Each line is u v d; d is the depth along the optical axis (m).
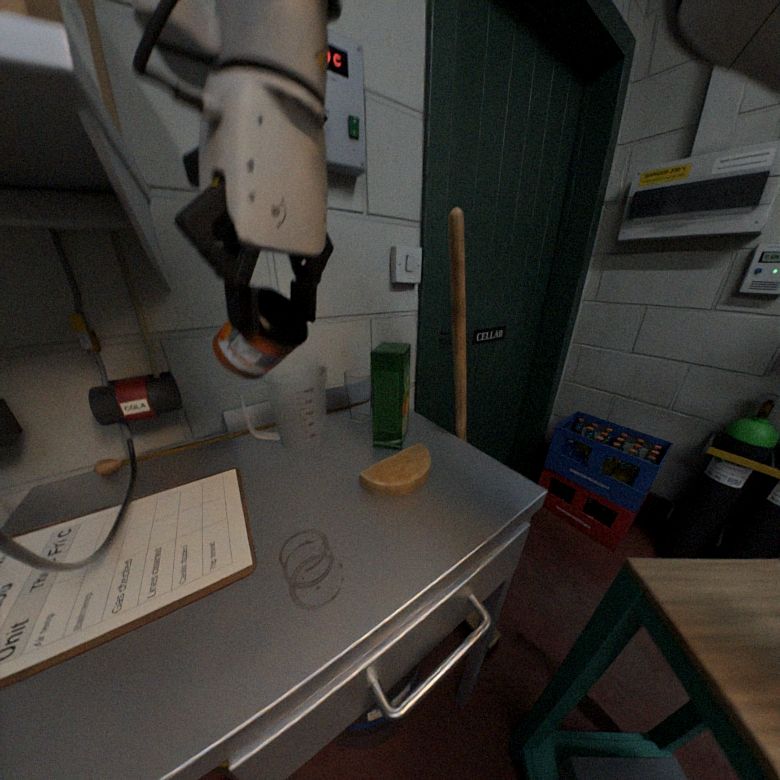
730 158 0.809
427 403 0.896
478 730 0.724
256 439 0.557
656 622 0.302
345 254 0.596
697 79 0.862
